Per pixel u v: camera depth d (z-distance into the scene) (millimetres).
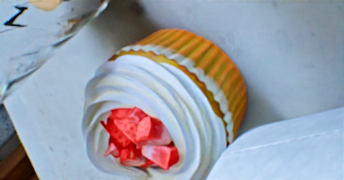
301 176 315
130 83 393
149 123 387
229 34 408
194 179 408
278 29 393
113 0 433
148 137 386
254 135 360
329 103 401
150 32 432
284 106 415
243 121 433
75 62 469
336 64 388
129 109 398
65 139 508
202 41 413
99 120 410
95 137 412
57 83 486
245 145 353
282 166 325
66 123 500
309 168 315
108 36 447
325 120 337
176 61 395
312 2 377
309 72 397
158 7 421
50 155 525
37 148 565
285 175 321
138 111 392
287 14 386
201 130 394
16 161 1839
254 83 417
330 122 332
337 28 378
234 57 414
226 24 406
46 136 515
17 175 1832
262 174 330
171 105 389
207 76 397
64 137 508
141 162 410
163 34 419
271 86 412
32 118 516
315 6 377
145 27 432
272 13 390
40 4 302
